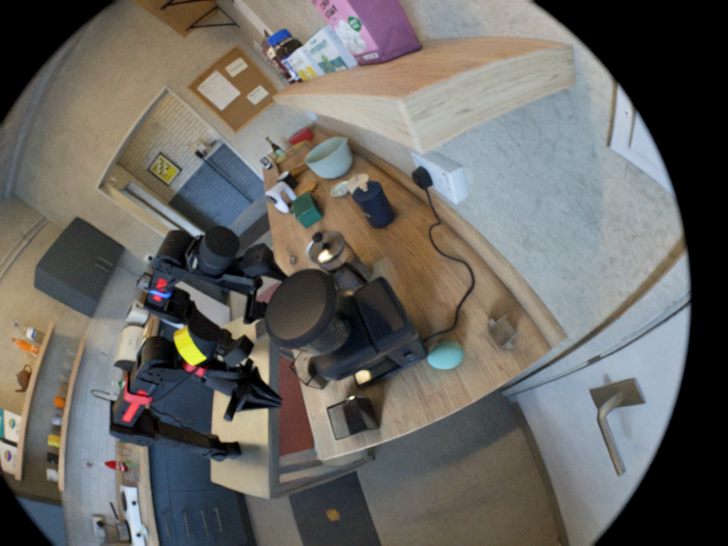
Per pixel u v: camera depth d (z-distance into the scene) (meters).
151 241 2.036
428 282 0.561
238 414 0.723
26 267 0.953
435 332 0.497
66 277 1.185
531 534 0.442
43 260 0.991
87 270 1.412
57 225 1.360
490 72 0.069
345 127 0.941
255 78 1.214
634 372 0.111
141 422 0.377
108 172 1.377
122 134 1.149
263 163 1.602
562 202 0.173
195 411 1.558
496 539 0.541
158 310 0.492
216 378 0.368
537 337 0.353
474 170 0.332
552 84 0.065
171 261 0.336
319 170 0.964
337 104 0.171
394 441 1.161
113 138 1.131
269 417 0.660
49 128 0.691
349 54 0.204
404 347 0.382
